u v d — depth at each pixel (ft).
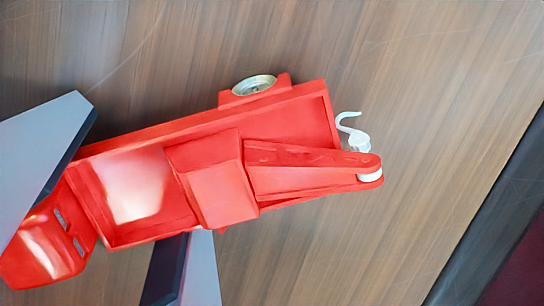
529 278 1.919
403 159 0.447
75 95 0.376
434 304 0.543
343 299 0.531
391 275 0.518
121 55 0.385
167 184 0.388
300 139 0.375
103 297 0.510
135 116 0.411
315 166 0.326
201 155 0.348
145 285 0.369
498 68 0.409
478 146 0.445
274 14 0.376
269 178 0.343
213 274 0.387
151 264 0.387
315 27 0.383
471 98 0.421
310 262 0.502
